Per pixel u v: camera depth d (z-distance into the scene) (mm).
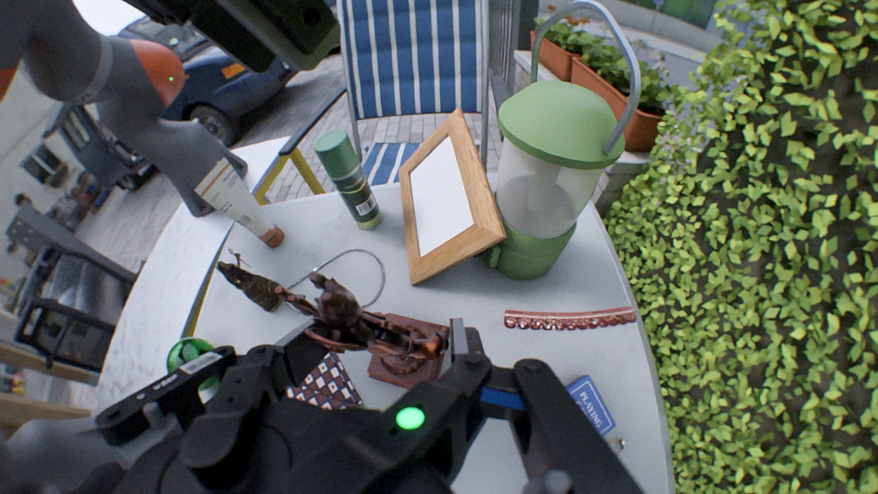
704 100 293
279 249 355
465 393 54
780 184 193
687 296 466
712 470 230
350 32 644
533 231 206
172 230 495
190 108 1833
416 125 1770
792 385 136
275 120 2331
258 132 2239
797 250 167
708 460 236
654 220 592
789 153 149
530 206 182
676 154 426
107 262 800
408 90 764
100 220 2320
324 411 52
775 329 185
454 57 675
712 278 344
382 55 699
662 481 130
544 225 194
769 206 215
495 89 615
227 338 276
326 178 1534
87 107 2525
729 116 254
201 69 1363
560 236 211
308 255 342
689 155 378
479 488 170
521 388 58
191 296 363
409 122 1809
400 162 851
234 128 2049
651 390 191
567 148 127
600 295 263
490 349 249
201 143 427
